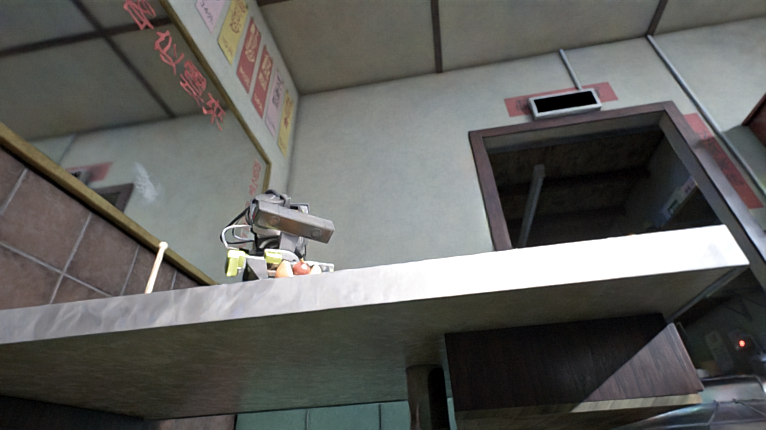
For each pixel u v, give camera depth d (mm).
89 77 892
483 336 450
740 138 1784
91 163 866
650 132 2383
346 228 1870
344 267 1754
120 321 399
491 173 2030
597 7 2110
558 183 2694
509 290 352
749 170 1668
